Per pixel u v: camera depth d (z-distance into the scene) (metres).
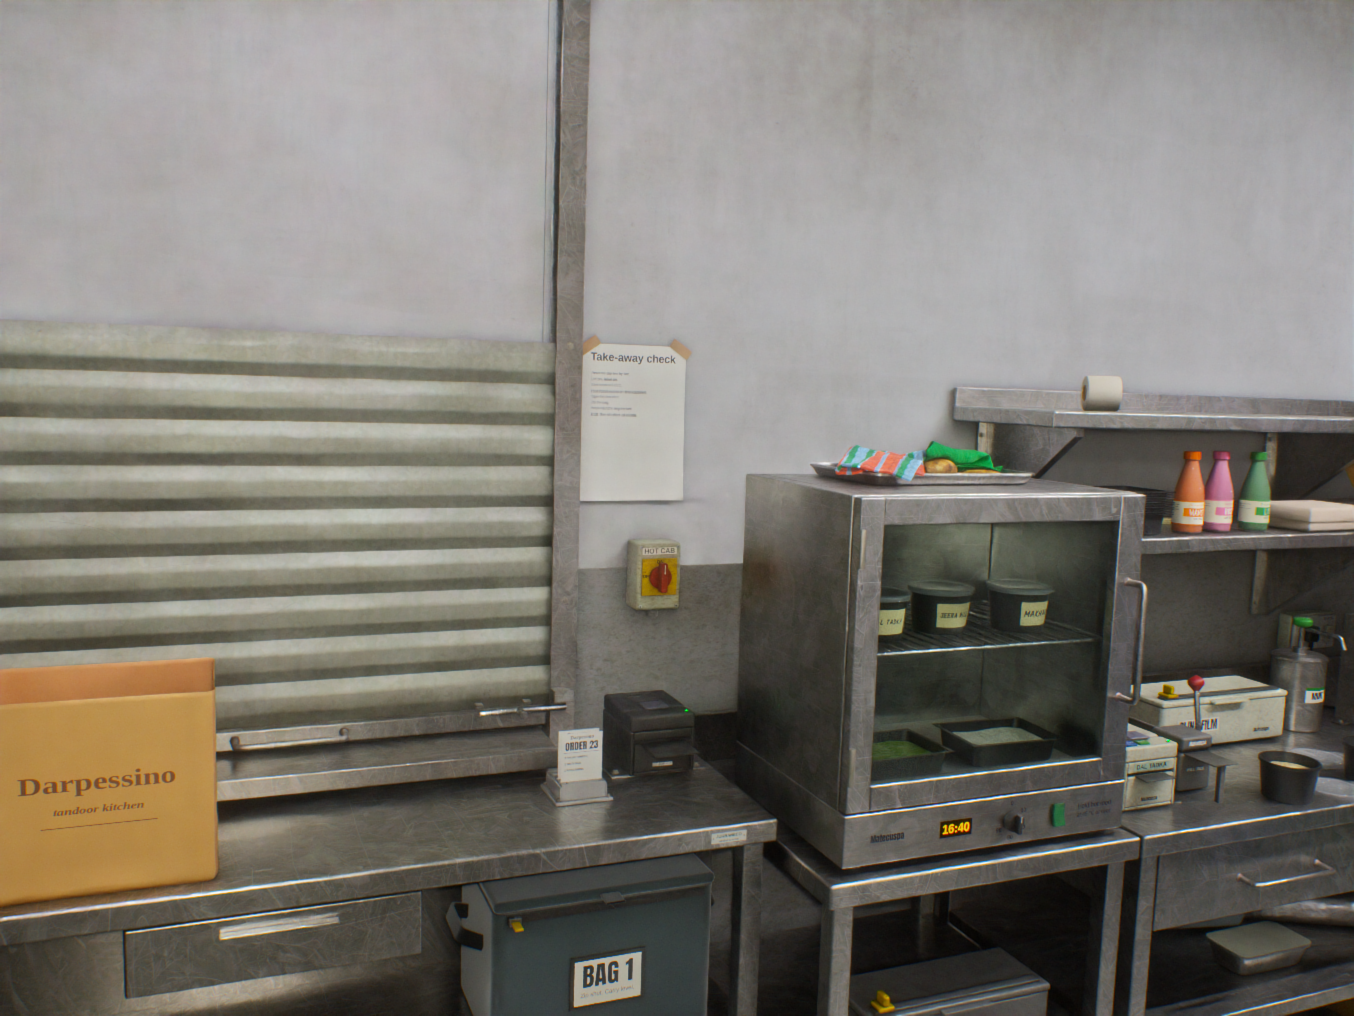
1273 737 2.604
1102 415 2.210
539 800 1.936
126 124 1.814
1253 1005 2.186
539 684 2.155
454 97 1.999
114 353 1.818
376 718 2.047
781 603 1.955
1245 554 2.851
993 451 2.476
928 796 1.825
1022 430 2.386
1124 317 2.619
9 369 1.774
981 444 2.499
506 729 2.142
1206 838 2.046
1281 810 2.139
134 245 1.838
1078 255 2.549
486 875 1.706
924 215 2.387
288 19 1.884
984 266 2.458
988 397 2.481
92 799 1.521
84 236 1.810
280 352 1.912
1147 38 2.551
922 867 1.833
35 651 1.832
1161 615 2.769
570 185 2.043
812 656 1.856
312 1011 1.956
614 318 2.158
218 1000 1.979
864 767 1.772
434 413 2.022
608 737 2.159
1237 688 2.583
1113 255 2.586
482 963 1.873
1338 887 2.222
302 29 1.894
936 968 2.063
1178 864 2.049
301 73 1.902
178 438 1.868
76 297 1.816
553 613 2.126
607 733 2.164
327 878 1.617
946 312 2.436
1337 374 2.901
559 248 2.049
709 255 2.215
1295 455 2.769
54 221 1.792
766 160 2.237
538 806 1.908
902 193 2.361
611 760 2.137
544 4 2.039
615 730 2.121
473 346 2.038
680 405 2.223
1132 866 2.036
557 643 2.136
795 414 2.327
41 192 1.780
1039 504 1.840
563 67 2.014
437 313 2.032
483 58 2.010
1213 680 2.649
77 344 1.797
